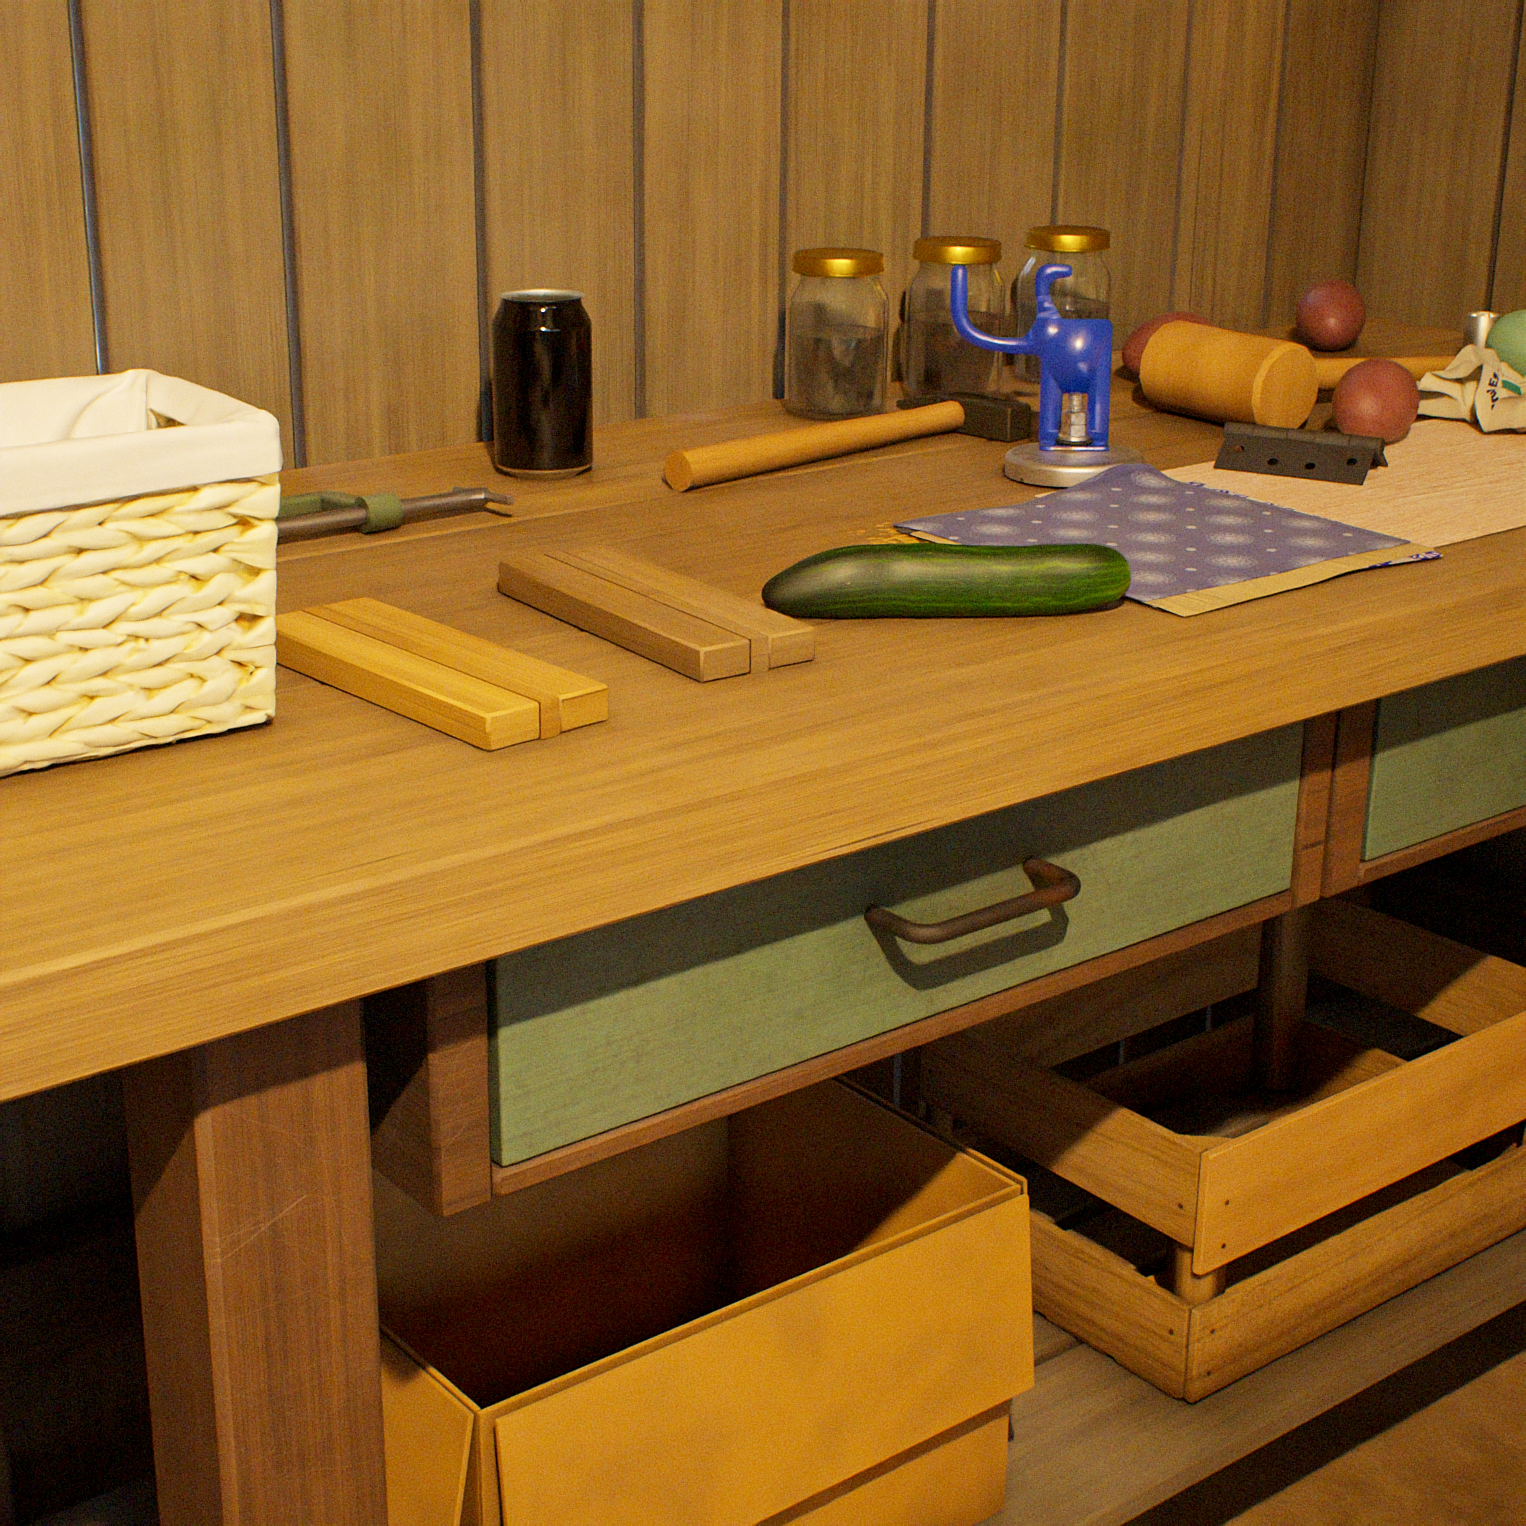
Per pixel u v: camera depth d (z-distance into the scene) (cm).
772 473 161.7
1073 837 128.0
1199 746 123.1
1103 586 128.0
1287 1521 193.1
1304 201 228.5
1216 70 216.3
